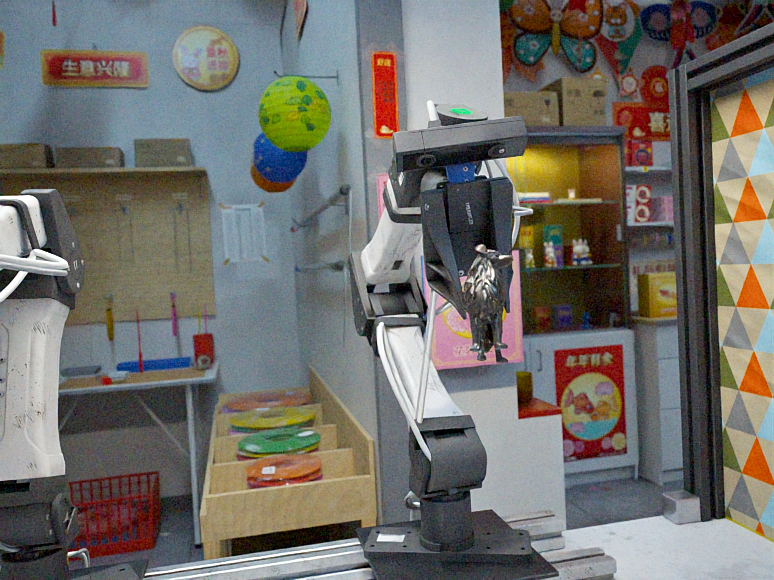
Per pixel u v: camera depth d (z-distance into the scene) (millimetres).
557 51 3721
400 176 753
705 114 920
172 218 3268
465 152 599
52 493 653
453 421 767
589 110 3429
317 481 1562
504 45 3659
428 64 1548
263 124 1683
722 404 934
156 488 3043
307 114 1649
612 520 2907
